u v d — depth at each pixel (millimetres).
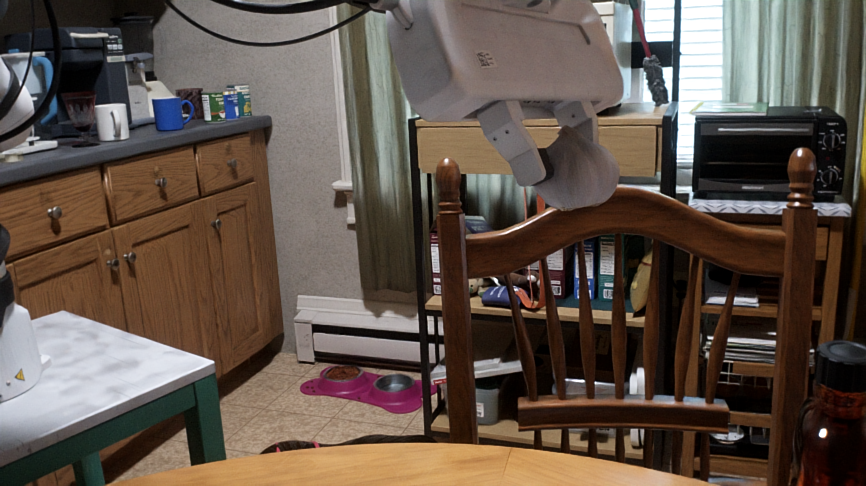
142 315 2100
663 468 2021
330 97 2579
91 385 920
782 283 891
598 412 951
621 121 1736
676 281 2326
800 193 874
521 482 660
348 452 721
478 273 932
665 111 1845
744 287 1952
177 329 2243
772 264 892
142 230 2085
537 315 1920
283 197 2737
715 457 1956
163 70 2776
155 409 915
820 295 1883
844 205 1688
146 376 940
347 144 2568
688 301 928
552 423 952
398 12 389
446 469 685
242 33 2631
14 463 778
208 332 2383
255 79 2658
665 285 1792
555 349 948
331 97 2578
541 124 1798
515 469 680
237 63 2667
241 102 2588
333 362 2792
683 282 2309
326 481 675
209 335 2388
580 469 676
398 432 2269
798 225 872
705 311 1846
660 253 1778
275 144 2695
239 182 2513
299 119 2639
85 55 2163
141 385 915
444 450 717
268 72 2635
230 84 2626
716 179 1773
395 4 386
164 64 2768
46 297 1783
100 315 1957
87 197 1893
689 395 1908
